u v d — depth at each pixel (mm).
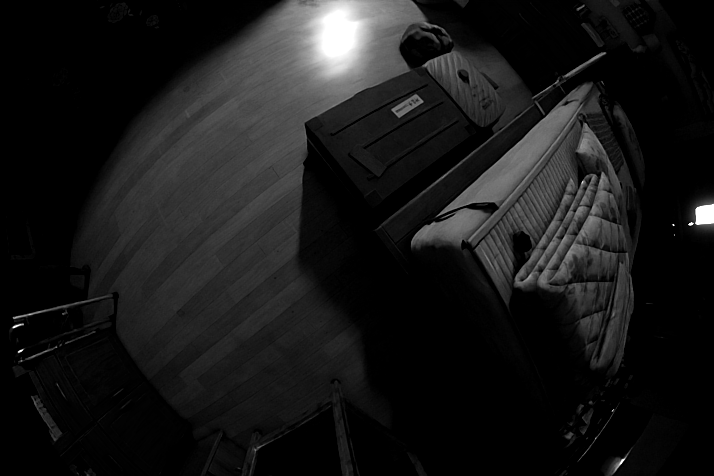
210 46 865
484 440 1095
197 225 856
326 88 987
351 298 971
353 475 388
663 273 957
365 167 763
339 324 957
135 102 764
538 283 392
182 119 843
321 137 740
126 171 766
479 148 819
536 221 533
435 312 749
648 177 809
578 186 595
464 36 1193
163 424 584
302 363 918
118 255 746
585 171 555
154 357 761
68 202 623
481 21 1133
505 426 1132
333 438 680
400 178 785
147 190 800
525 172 547
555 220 516
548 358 497
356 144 761
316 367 928
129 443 309
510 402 822
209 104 873
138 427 429
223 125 889
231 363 854
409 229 746
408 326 1014
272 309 907
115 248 742
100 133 698
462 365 994
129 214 771
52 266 432
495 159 832
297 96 960
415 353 1015
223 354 849
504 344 539
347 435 565
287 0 960
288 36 958
